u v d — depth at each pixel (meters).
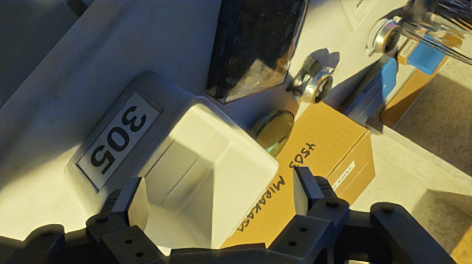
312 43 0.474
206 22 0.343
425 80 0.820
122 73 0.311
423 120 0.850
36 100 0.284
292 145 0.531
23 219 0.319
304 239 0.134
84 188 0.299
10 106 0.291
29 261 0.140
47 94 0.283
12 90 0.358
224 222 0.438
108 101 0.316
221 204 0.444
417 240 0.139
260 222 0.503
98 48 0.287
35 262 0.140
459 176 0.647
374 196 0.830
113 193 0.198
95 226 0.160
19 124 0.282
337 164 0.505
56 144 0.304
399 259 0.137
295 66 0.474
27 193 0.309
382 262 0.160
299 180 0.190
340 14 0.482
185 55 0.346
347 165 0.521
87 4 0.364
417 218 0.790
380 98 0.661
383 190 0.829
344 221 0.158
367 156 0.558
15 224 0.316
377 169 0.847
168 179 0.415
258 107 0.466
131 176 0.281
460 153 0.804
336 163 0.504
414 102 0.869
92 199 0.292
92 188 0.293
